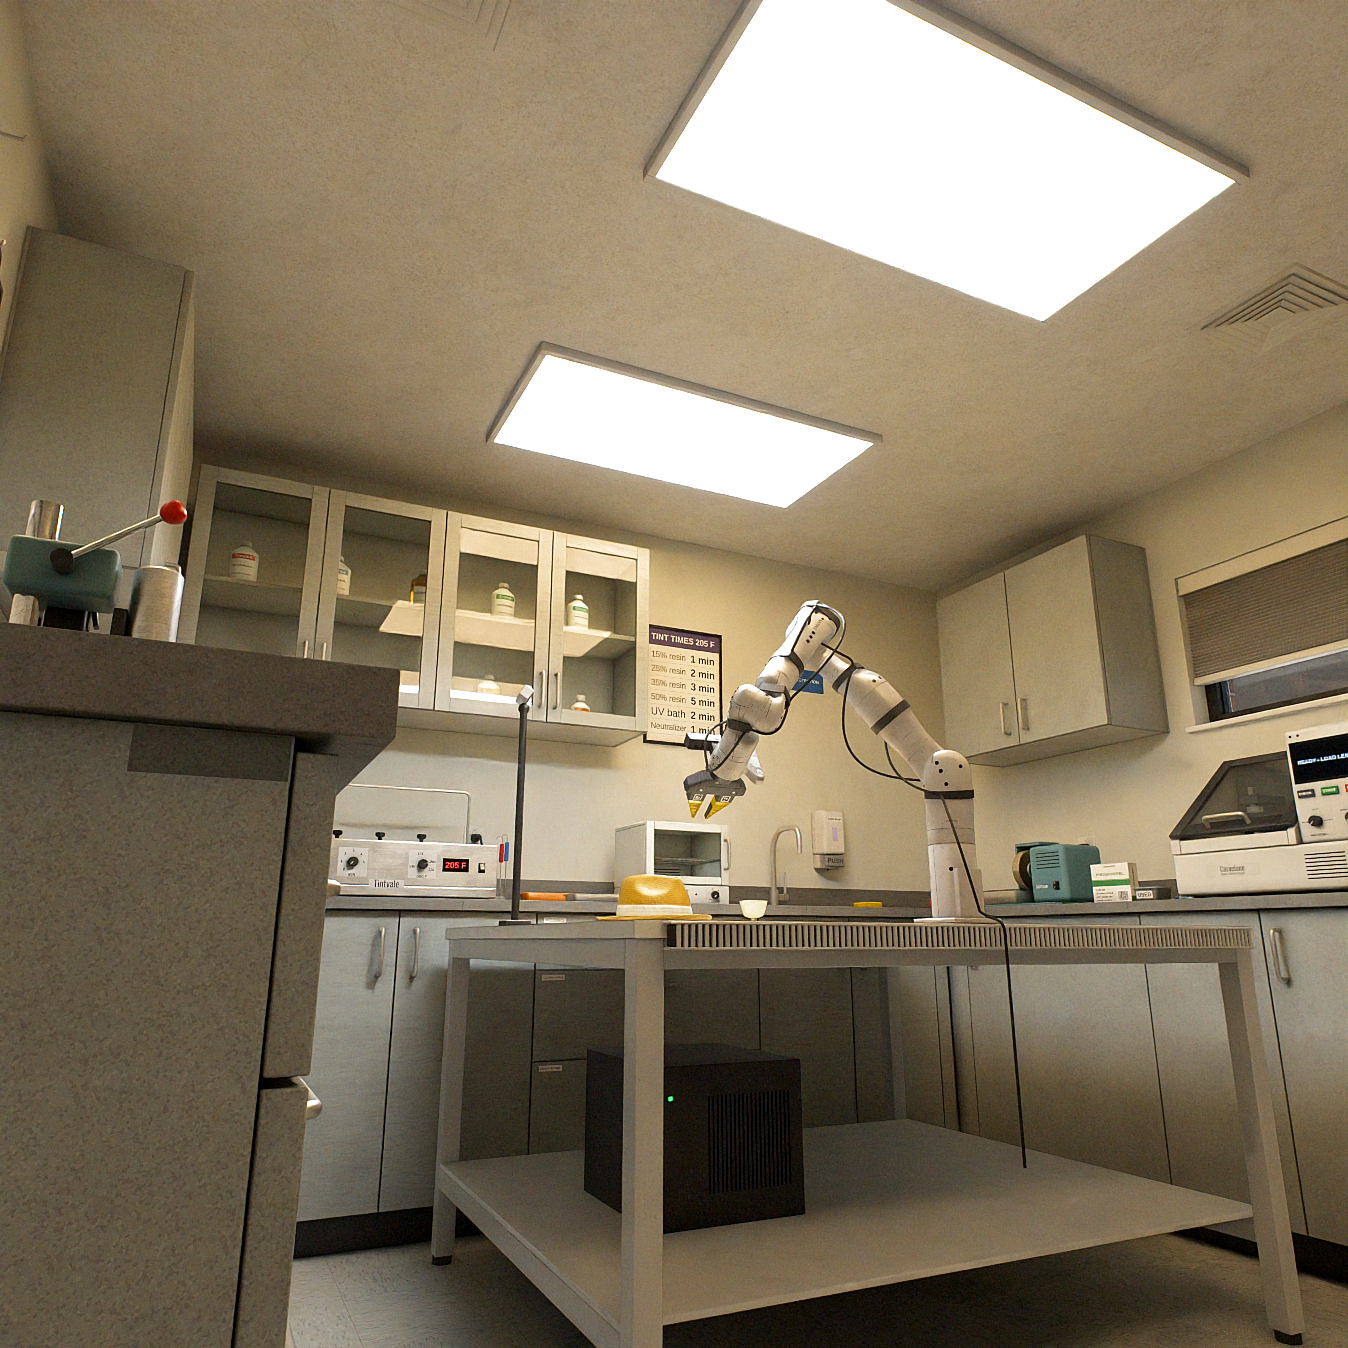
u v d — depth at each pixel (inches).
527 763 141.90
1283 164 83.77
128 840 14.59
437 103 77.80
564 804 142.94
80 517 76.27
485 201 88.10
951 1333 78.23
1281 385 117.02
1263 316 103.31
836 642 172.69
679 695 155.61
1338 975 90.72
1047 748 148.88
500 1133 104.78
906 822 170.21
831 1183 88.53
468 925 108.44
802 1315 81.95
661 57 73.72
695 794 78.96
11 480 74.73
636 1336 54.31
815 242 91.53
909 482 141.90
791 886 156.82
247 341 108.75
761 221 88.87
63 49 73.14
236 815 15.33
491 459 135.32
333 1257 96.75
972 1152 101.65
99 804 14.54
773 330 106.64
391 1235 100.64
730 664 161.63
